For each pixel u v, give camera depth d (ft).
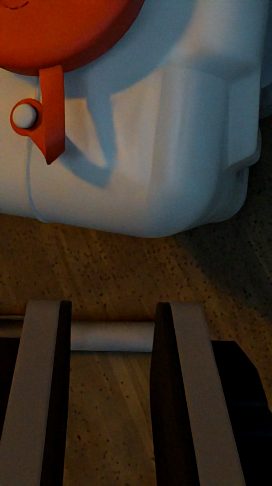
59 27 0.372
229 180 0.519
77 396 0.979
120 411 0.953
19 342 0.247
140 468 0.933
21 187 0.416
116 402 0.956
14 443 0.188
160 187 0.382
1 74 0.432
